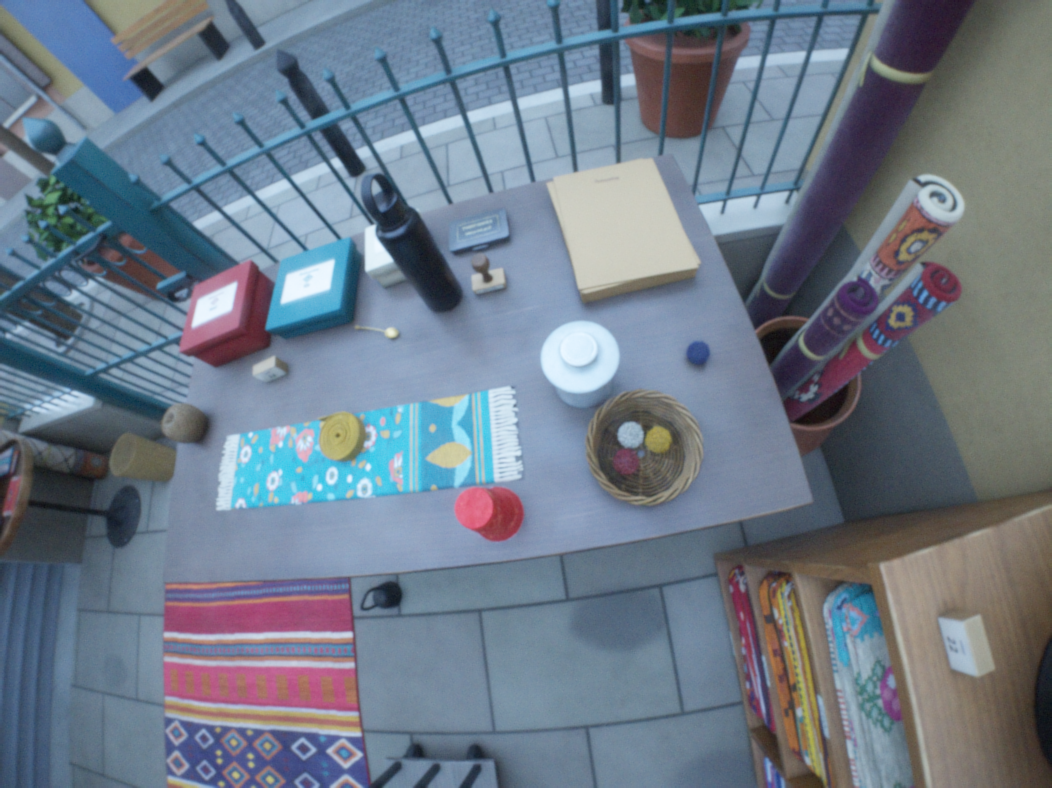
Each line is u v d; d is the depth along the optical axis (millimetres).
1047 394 451
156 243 785
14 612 1358
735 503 508
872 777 394
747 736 959
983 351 564
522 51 618
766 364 565
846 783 453
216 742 1201
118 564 1586
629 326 630
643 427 564
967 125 481
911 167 627
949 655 301
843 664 475
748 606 923
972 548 333
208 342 700
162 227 759
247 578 601
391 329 714
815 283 1073
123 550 1609
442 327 698
